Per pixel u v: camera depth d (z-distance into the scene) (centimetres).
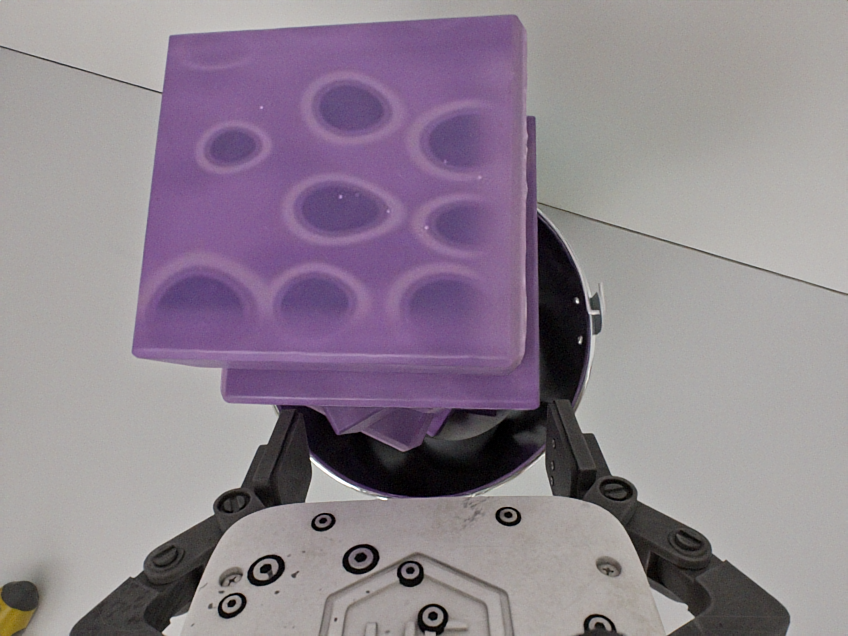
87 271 45.5
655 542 15.0
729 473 36.9
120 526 41.7
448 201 10.0
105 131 47.4
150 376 43.3
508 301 9.6
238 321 10.2
